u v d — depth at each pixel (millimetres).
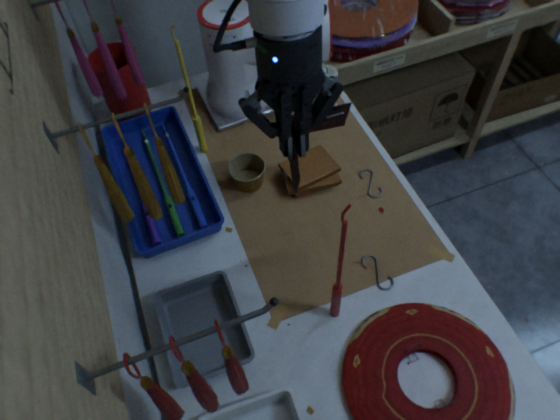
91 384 408
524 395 710
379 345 751
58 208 499
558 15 1489
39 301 359
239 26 907
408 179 1913
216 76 1008
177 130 1068
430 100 1644
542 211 1790
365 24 1378
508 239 1730
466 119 1927
